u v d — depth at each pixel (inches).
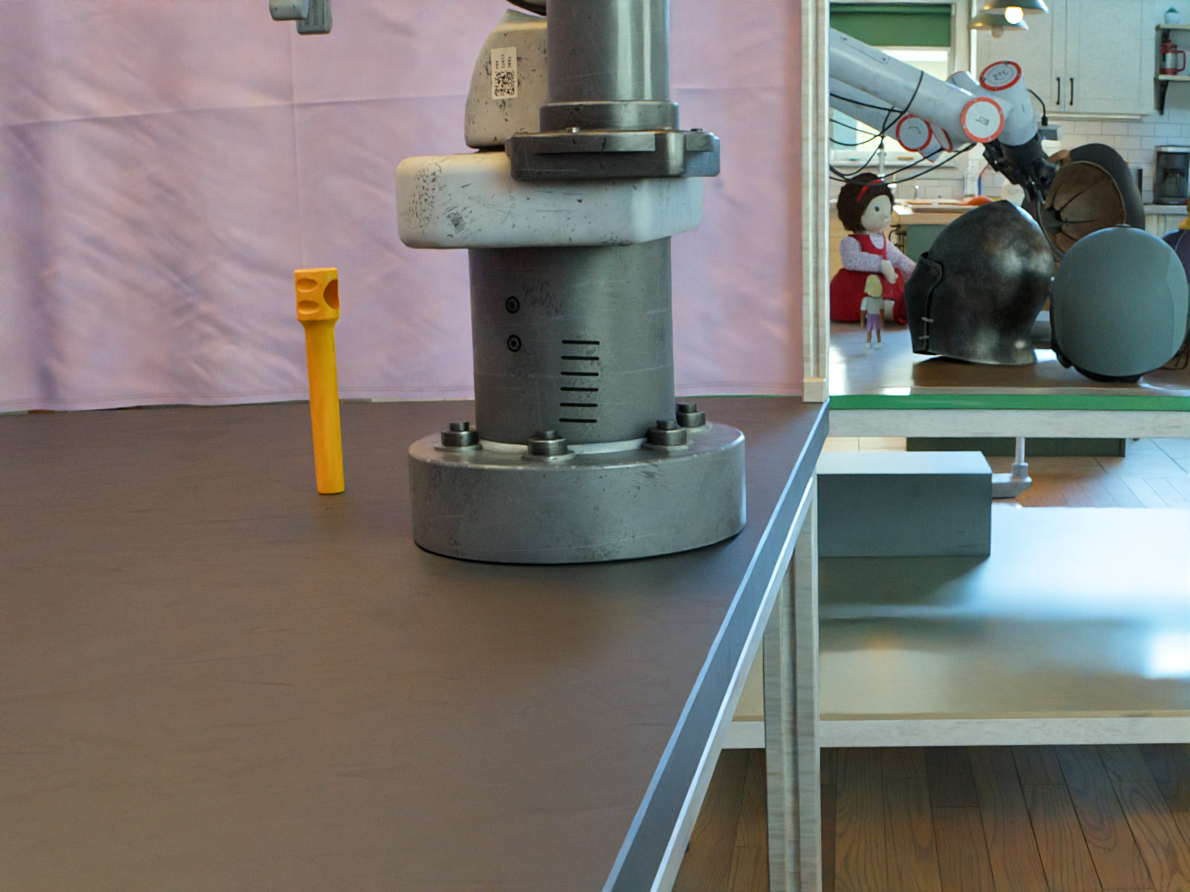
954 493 146.04
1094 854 108.71
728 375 53.83
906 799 117.75
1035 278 111.71
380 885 17.00
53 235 51.46
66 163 50.84
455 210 27.18
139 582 29.62
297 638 25.94
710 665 24.95
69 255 51.73
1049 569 143.61
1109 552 150.25
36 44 49.49
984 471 146.28
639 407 31.70
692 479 31.34
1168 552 150.65
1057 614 129.31
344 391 53.93
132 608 27.81
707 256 52.45
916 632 123.93
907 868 106.29
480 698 23.03
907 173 365.53
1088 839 111.11
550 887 17.04
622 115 26.43
